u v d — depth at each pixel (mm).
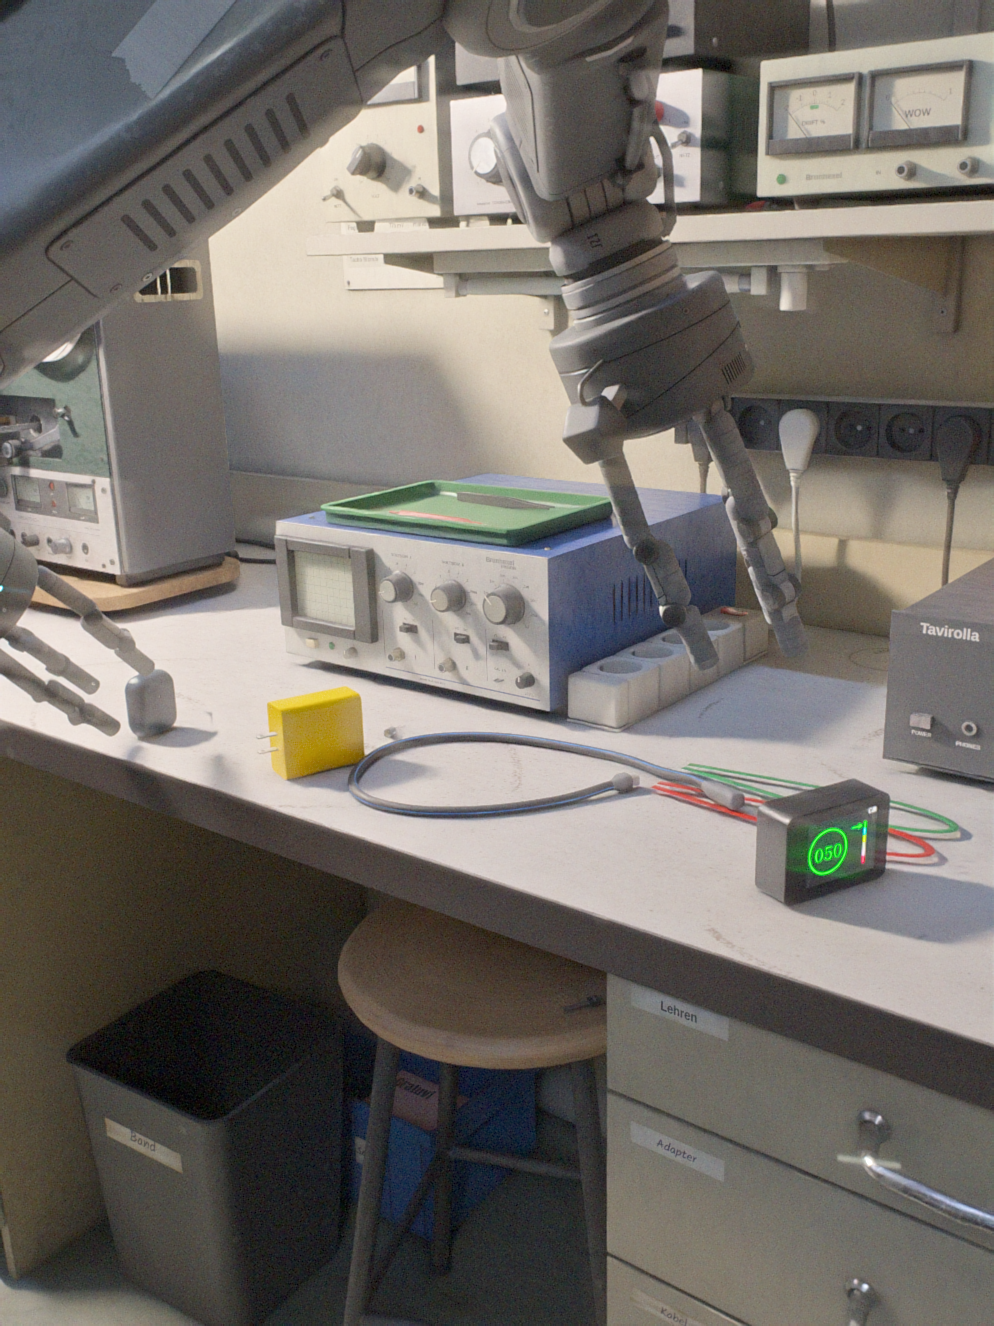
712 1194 841
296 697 1043
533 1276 1592
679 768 1034
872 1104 748
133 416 1482
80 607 1020
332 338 1771
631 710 1127
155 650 1400
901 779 999
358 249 1283
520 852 896
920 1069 693
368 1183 1239
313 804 986
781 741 1084
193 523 1576
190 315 1522
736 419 1383
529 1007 1151
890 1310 777
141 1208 1524
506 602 1105
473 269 1253
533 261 1209
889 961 744
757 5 1102
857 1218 775
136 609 1572
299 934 1916
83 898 1596
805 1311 818
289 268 1788
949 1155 725
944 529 1318
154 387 1499
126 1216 1551
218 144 354
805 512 1407
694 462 1475
